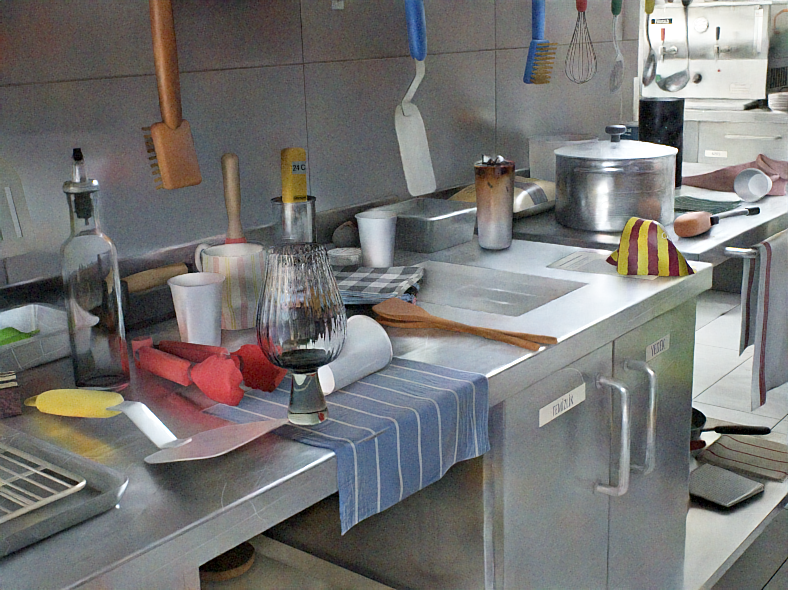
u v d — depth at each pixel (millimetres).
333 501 1416
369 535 1385
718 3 4230
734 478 2385
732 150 4105
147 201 1539
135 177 1515
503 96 2253
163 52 1235
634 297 1419
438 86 2064
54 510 838
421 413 1032
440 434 1057
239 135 1664
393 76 1949
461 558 1286
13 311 1313
